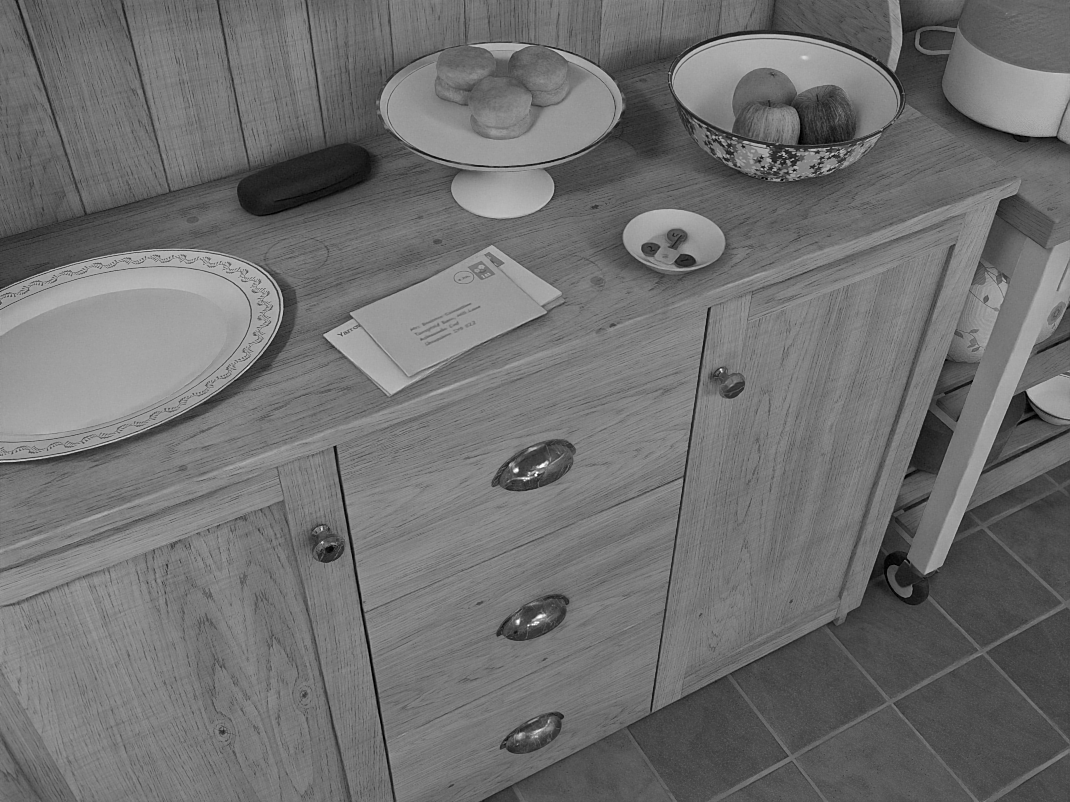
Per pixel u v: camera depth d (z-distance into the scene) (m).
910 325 1.456
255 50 1.244
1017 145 1.483
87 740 1.162
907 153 1.374
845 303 1.351
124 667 1.121
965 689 1.904
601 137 1.188
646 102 1.456
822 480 1.601
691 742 1.830
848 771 1.796
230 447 1.013
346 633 1.254
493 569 1.319
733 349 1.282
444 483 1.176
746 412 1.392
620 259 1.217
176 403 1.020
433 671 1.392
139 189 1.278
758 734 1.841
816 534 1.699
